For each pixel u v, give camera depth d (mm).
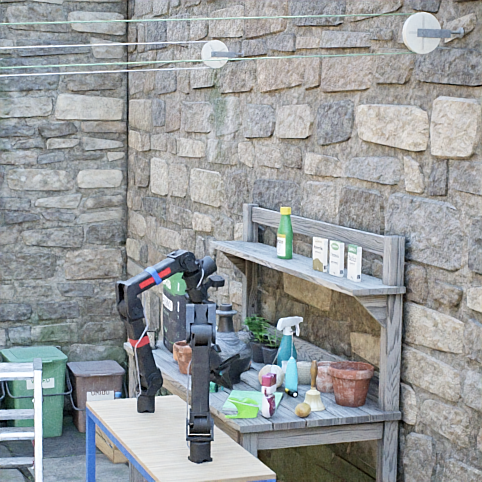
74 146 6709
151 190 6371
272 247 4729
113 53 6703
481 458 3421
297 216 4487
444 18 3525
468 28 3390
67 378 6504
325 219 4336
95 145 6739
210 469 3326
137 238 6697
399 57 3770
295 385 4034
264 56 4845
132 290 3819
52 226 6730
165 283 4733
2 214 6626
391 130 3829
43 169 6667
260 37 4878
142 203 6578
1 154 6571
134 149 6690
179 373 4308
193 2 5627
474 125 3374
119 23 6684
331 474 4372
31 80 6568
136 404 4034
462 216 3471
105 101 6719
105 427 3811
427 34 3378
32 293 6740
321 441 3754
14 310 6710
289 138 4629
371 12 3945
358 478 4151
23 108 6570
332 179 4285
